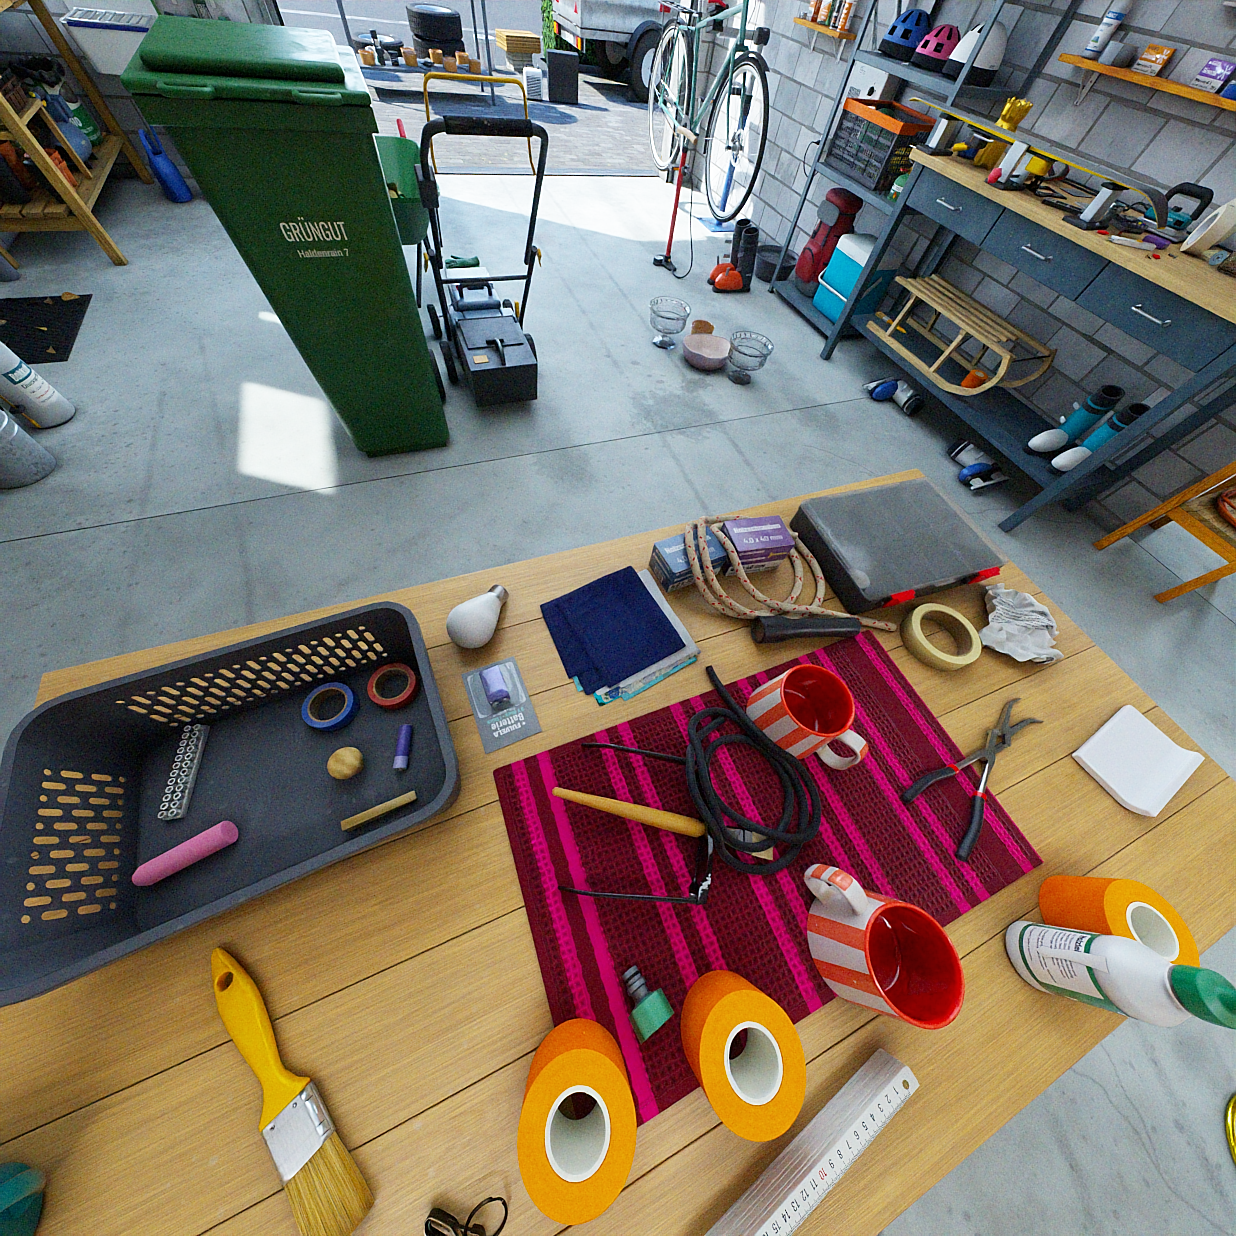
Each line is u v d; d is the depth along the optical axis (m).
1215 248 1.489
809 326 2.746
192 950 0.358
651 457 1.933
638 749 0.453
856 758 0.434
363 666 0.486
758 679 0.539
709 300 2.789
